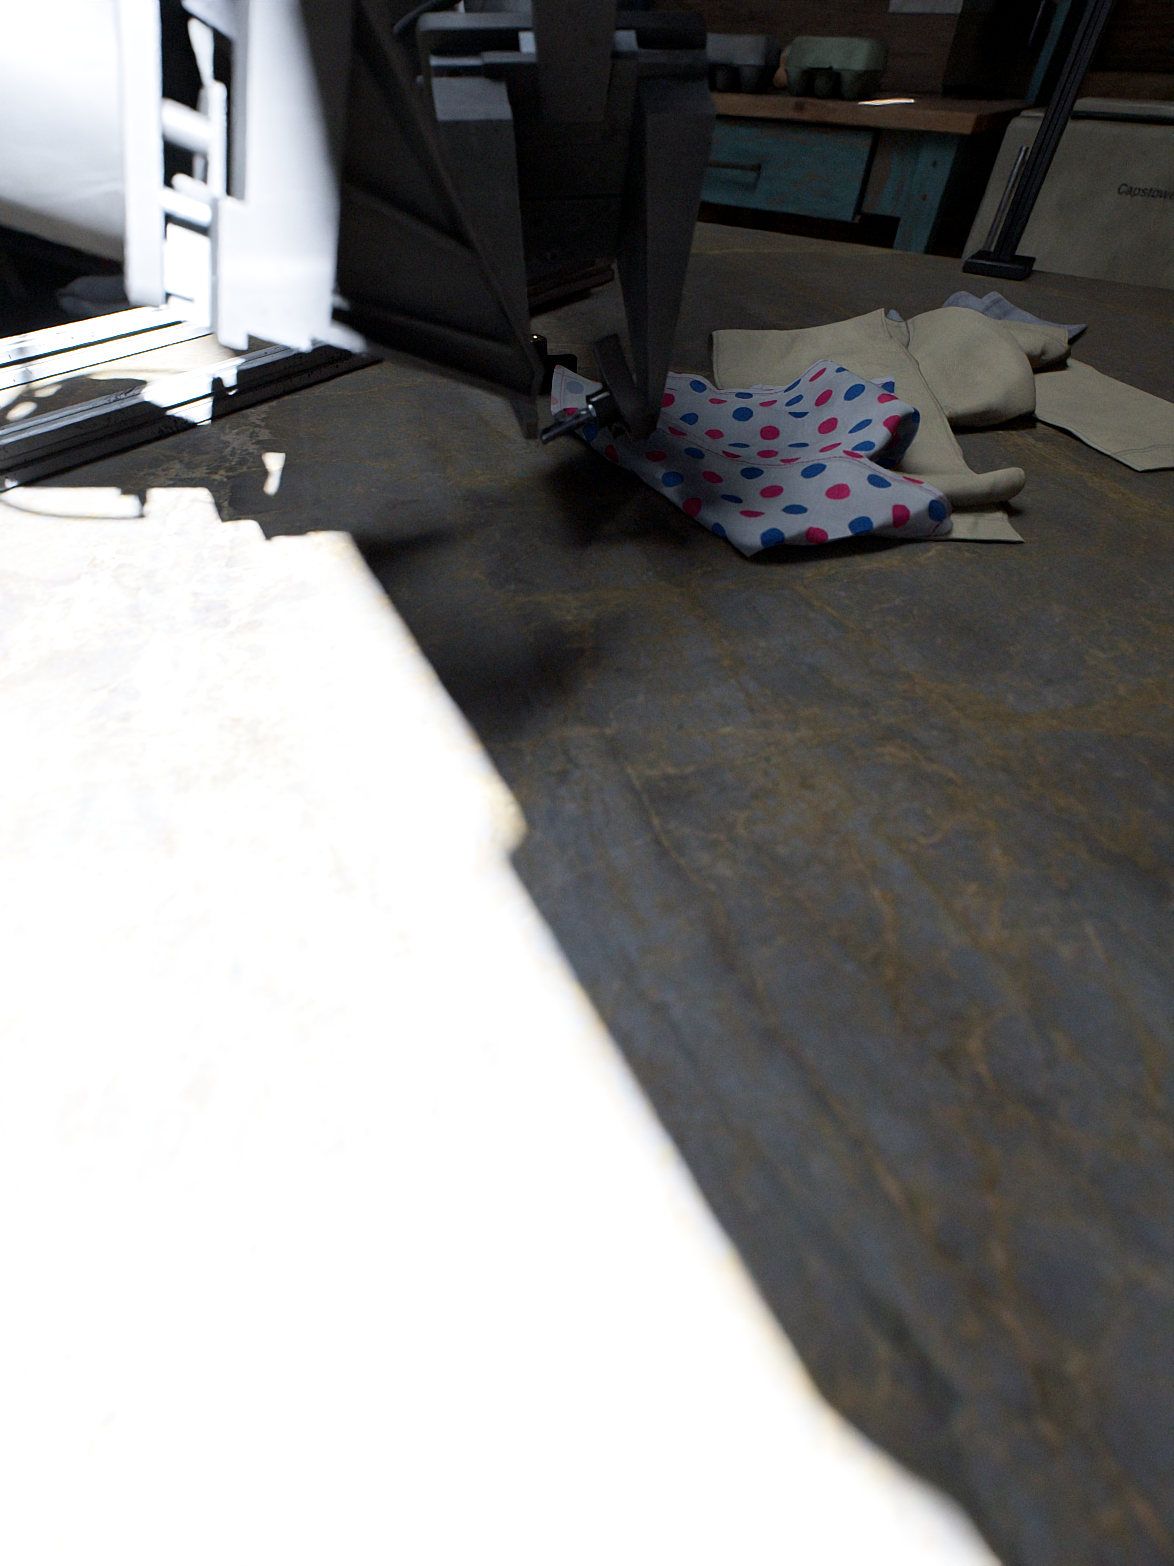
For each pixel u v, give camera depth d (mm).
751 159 1187
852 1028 158
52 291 3289
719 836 195
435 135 156
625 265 279
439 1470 108
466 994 161
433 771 210
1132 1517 106
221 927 172
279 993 160
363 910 176
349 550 297
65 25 142
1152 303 635
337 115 141
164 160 173
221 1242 127
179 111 146
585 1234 130
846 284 654
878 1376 117
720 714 231
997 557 308
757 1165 138
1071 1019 161
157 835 191
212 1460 108
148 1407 112
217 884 180
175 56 164
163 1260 125
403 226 175
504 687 238
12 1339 117
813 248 767
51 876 181
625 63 228
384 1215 131
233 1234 128
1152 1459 111
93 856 185
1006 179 1077
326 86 138
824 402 379
